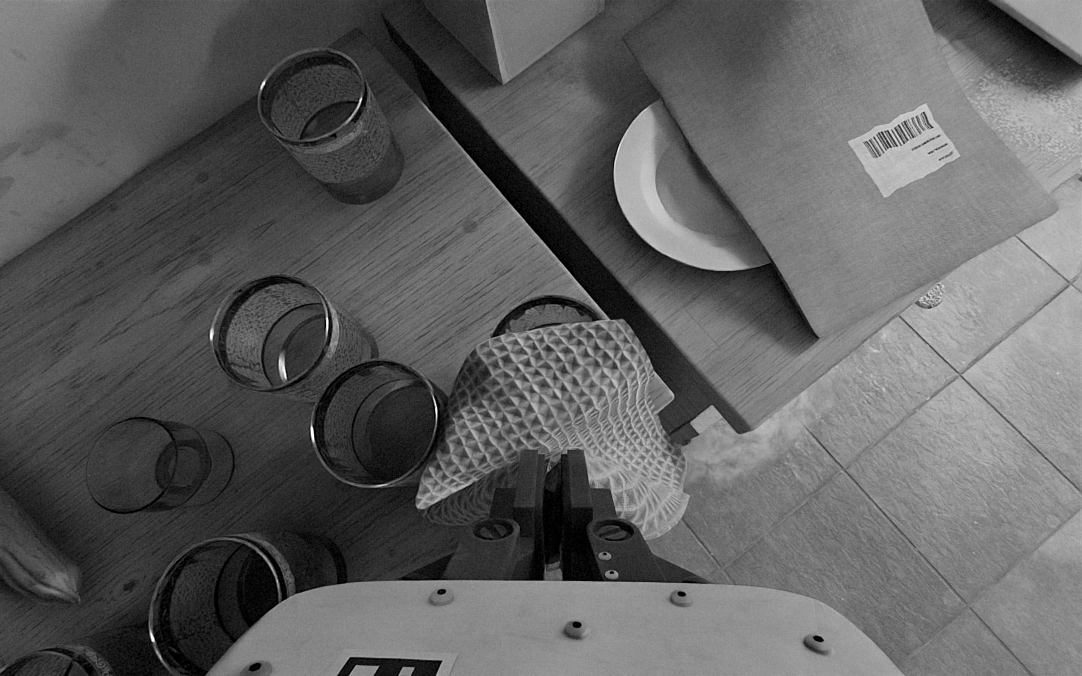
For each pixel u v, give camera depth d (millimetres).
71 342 458
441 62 492
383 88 491
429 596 89
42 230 484
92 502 423
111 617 401
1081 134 422
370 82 494
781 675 70
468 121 499
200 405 434
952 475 1198
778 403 394
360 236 457
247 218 471
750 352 405
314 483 411
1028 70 439
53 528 421
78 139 443
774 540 1199
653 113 445
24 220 468
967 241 406
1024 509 1170
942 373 1252
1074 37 423
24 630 404
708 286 420
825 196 407
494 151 490
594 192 448
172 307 457
